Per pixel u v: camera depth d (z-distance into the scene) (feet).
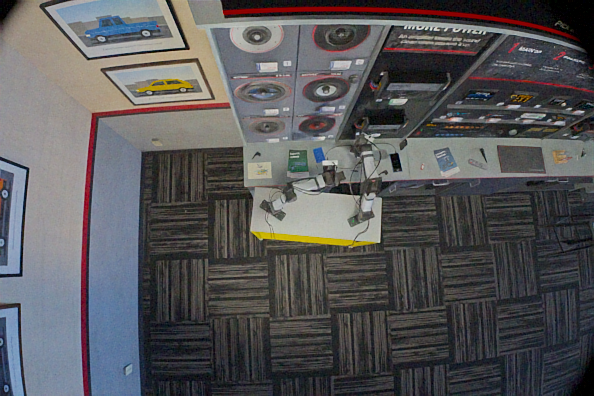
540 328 9.576
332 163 5.951
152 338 9.455
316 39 3.887
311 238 9.307
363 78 4.781
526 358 9.409
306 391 9.249
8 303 4.420
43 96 5.433
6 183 4.504
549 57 4.047
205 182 10.297
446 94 5.327
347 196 7.142
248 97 5.276
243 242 9.983
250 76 4.666
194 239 9.983
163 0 4.061
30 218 5.111
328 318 9.621
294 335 9.527
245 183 7.273
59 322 5.685
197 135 9.079
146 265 9.829
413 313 9.664
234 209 10.157
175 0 4.137
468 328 9.588
